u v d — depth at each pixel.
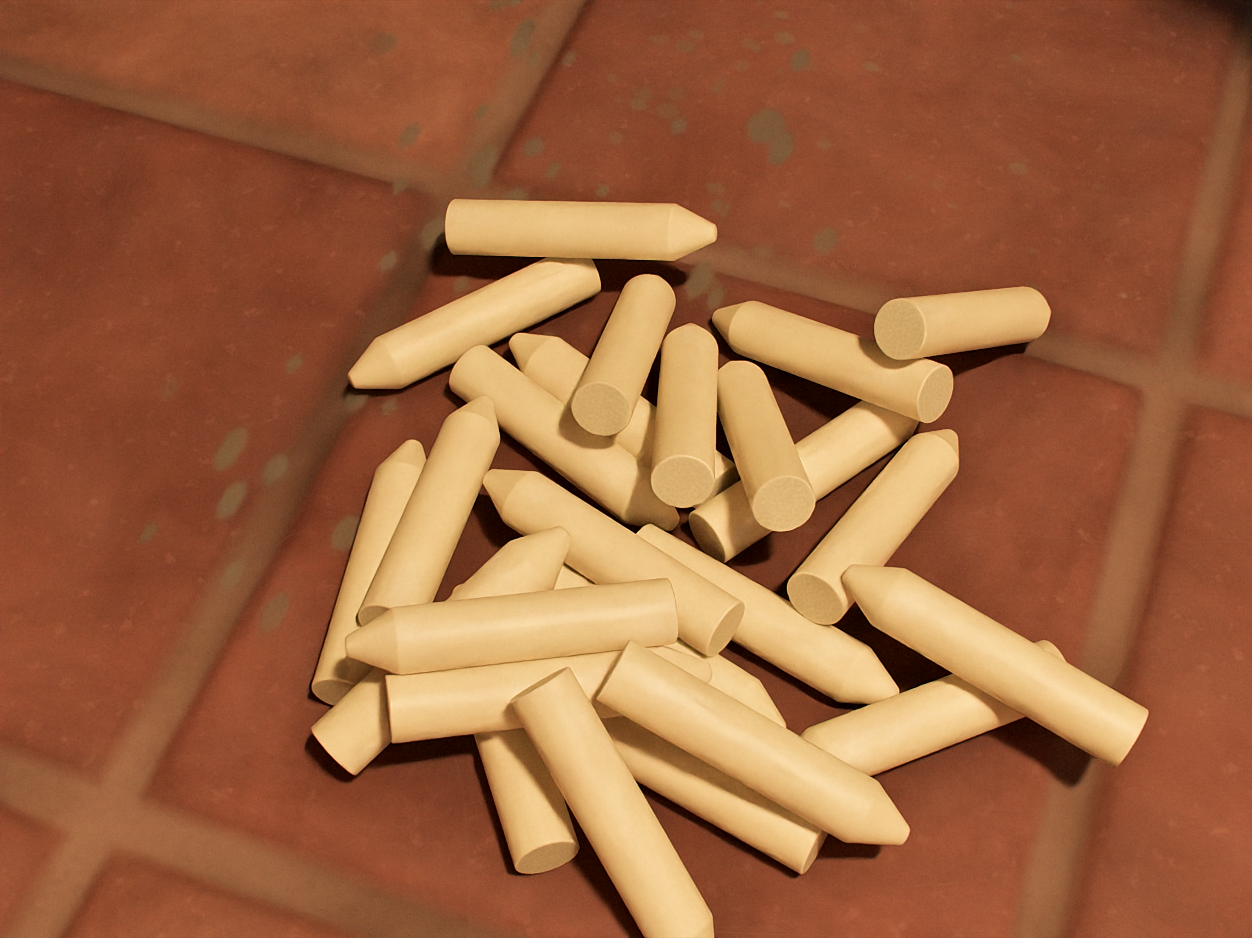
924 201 0.613
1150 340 0.580
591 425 0.520
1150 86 0.644
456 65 0.655
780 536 0.536
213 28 0.667
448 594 0.526
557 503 0.507
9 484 0.551
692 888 0.454
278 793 0.491
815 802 0.452
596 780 0.449
